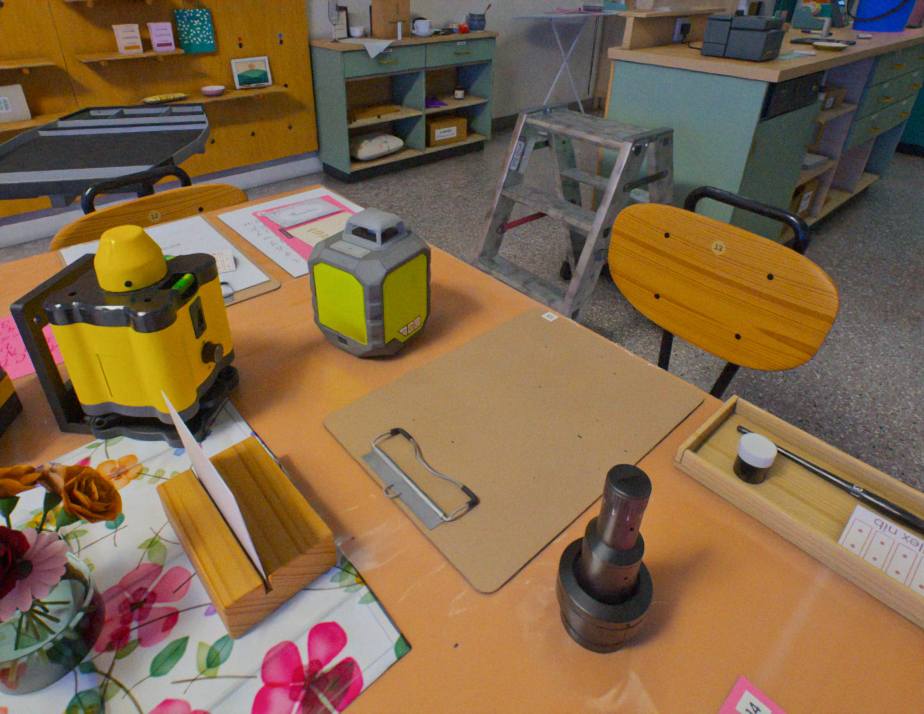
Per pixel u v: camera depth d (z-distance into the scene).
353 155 3.418
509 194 1.801
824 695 0.361
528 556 0.444
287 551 0.405
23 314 0.492
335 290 0.642
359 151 3.375
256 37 2.961
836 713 0.353
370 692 0.362
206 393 0.575
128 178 1.077
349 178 3.363
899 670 0.374
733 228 0.887
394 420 0.578
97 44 2.514
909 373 1.827
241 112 3.058
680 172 1.973
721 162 1.850
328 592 0.418
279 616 0.403
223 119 3.008
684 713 0.352
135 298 0.490
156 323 0.475
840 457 0.512
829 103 2.315
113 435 0.551
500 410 0.591
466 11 3.866
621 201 1.564
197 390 0.552
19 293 0.800
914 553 0.430
